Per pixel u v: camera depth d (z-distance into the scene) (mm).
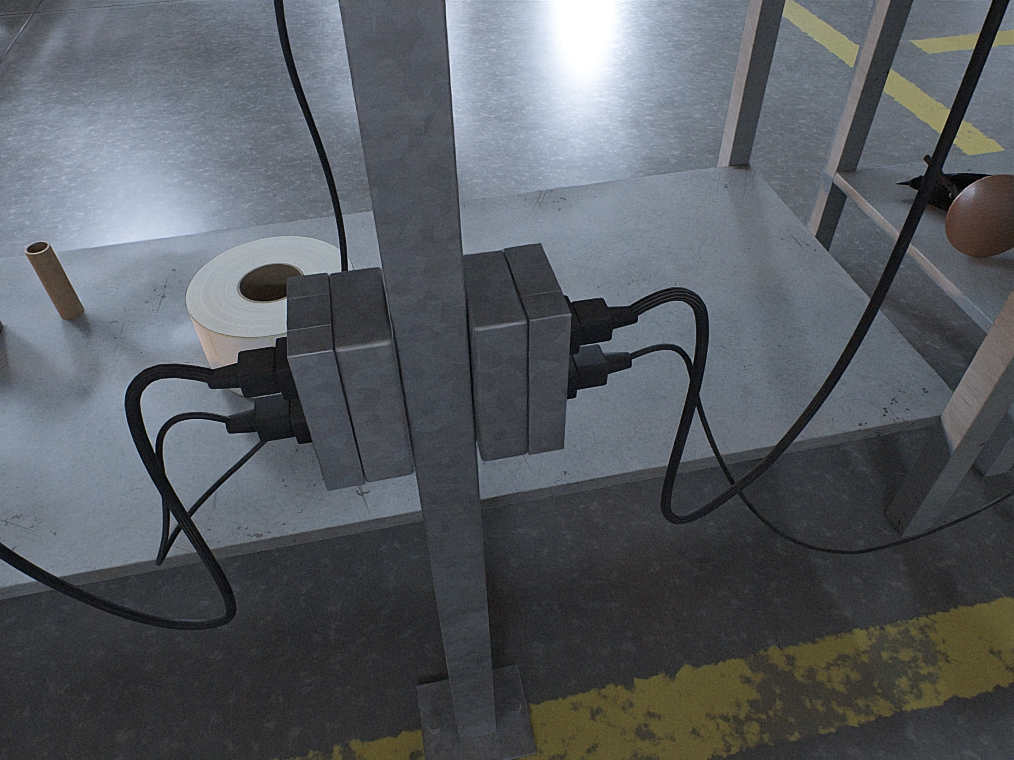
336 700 867
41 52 2270
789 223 1195
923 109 1909
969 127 1836
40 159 1795
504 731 834
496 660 898
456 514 540
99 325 1043
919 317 1333
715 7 2452
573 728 841
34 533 799
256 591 968
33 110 1986
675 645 908
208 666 898
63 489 841
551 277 436
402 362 429
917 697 859
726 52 2188
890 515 1026
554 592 960
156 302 1077
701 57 2165
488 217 1222
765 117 1891
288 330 406
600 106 1950
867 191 1260
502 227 1200
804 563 985
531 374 438
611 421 900
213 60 2206
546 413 464
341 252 491
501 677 877
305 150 1806
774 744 825
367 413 431
